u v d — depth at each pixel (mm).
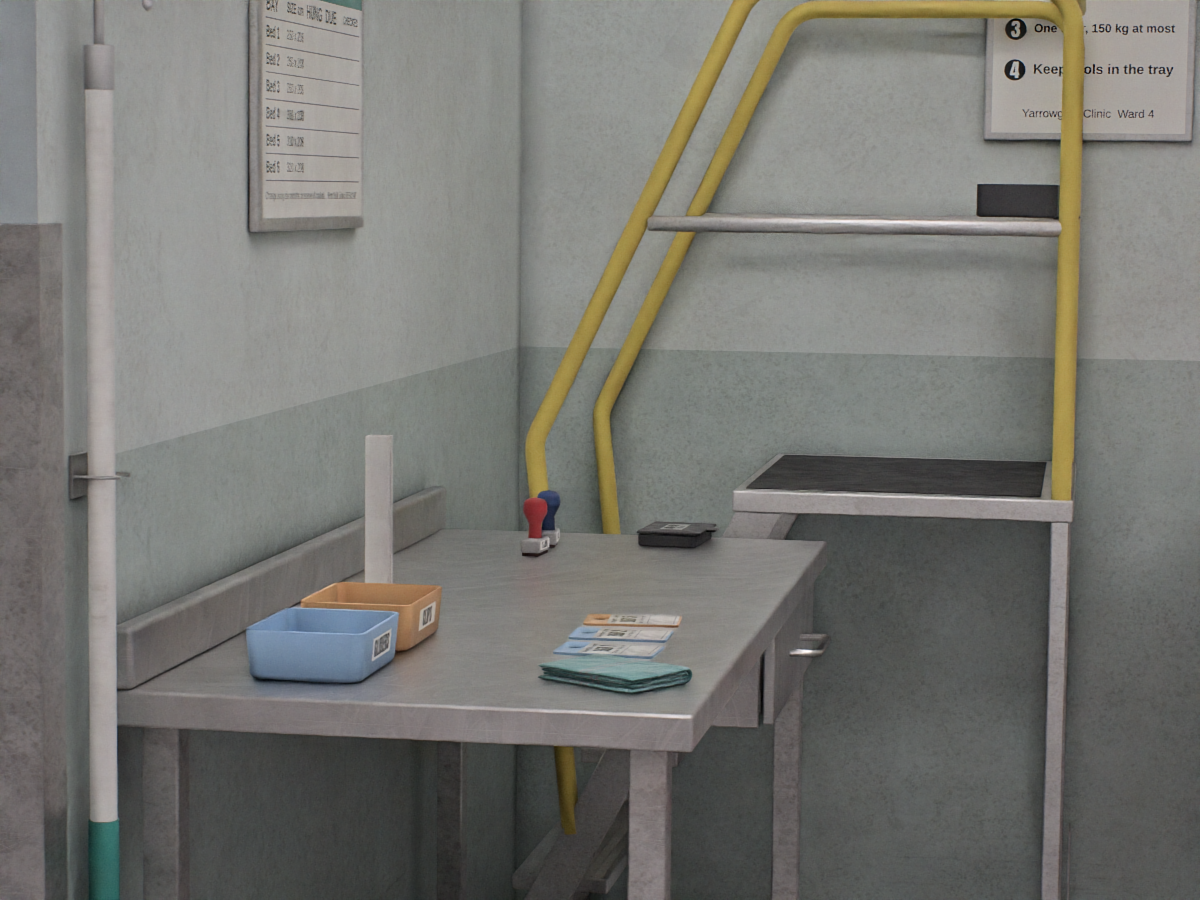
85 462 2553
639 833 2568
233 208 2985
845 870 4503
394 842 3770
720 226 3842
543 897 3974
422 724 2571
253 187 3031
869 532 4445
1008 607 4418
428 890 3977
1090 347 4358
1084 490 4380
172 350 2799
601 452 4447
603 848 4164
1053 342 4367
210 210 2907
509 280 4415
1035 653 4418
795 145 4407
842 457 4357
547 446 4521
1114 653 4396
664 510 4498
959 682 4443
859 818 4491
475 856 4283
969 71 4350
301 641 2663
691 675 2693
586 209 4474
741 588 3337
